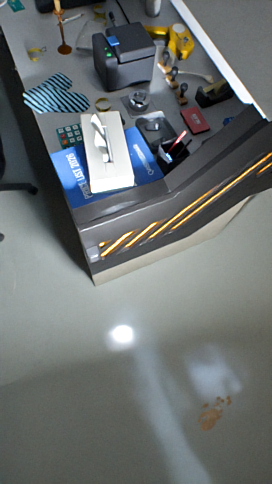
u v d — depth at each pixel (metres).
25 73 1.060
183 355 1.455
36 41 1.128
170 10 1.271
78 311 1.494
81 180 0.834
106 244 0.902
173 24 1.180
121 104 1.041
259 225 1.772
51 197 1.727
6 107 1.955
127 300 1.535
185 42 1.141
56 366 1.389
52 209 1.698
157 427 1.328
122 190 0.821
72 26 1.178
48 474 1.231
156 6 1.204
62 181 0.828
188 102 1.072
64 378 1.372
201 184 0.796
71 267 1.577
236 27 0.765
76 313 1.489
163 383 1.399
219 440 1.329
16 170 1.777
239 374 1.442
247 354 1.481
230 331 1.518
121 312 1.510
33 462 1.242
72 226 1.668
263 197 1.851
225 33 0.752
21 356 1.392
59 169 0.842
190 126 1.009
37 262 1.572
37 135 1.889
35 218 1.668
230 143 0.703
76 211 0.757
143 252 1.156
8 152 1.821
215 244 1.699
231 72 0.705
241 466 1.298
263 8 0.806
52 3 1.166
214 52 0.738
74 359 1.407
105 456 1.271
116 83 1.029
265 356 1.485
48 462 1.246
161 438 1.313
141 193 0.793
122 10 1.234
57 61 1.097
